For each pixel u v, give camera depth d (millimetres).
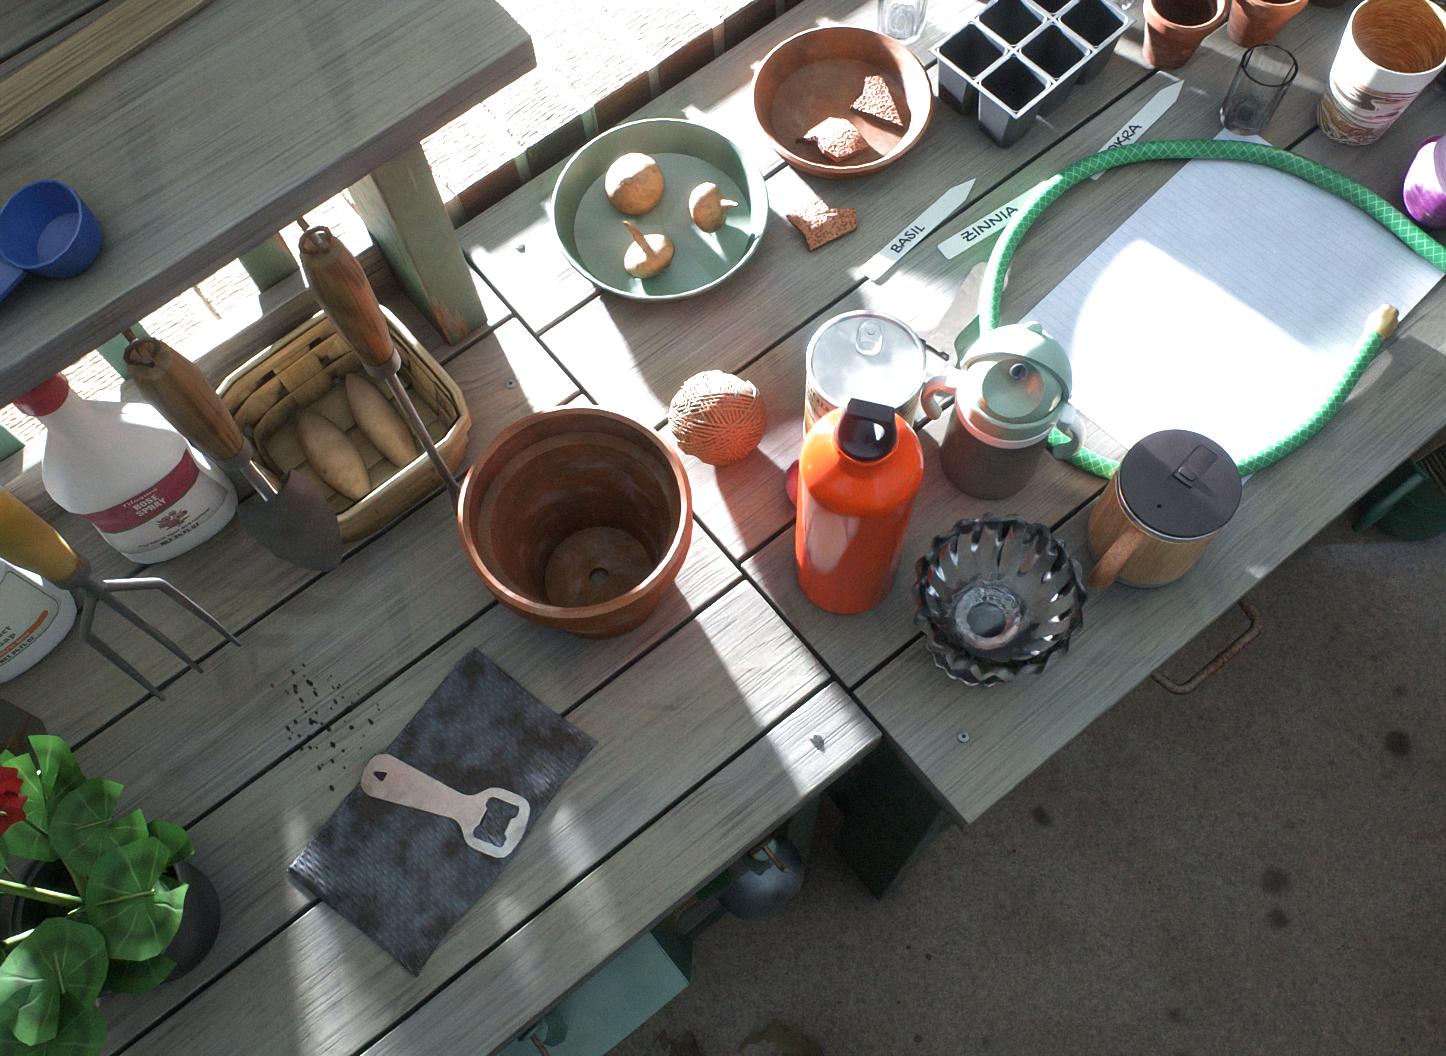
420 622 997
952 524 1012
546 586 995
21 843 764
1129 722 1825
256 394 1019
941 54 1094
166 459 919
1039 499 1017
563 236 1088
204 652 994
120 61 633
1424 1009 1686
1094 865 1760
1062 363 886
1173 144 1105
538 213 1120
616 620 870
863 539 845
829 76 1152
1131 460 907
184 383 688
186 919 855
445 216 945
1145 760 1806
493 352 1075
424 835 939
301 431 1027
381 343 771
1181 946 1721
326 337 1029
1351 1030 1680
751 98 1121
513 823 938
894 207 1111
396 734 968
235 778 960
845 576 911
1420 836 1760
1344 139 1113
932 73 1158
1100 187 1112
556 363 1087
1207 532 887
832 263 1094
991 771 946
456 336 1069
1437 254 1063
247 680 985
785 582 999
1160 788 1792
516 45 632
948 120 1140
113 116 624
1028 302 1076
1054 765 1807
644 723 965
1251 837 1766
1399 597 1875
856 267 1092
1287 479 1016
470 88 633
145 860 730
